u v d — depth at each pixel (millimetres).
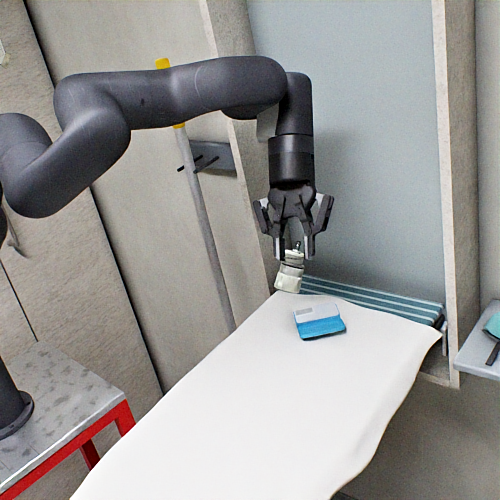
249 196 1225
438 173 1071
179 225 1599
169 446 978
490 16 901
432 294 1212
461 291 1067
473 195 1036
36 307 1652
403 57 1002
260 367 1100
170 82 886
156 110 883
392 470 1591
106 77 855
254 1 1114
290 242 1369
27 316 1634
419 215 1137
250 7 1126
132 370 1973
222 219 1486
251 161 1212
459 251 1025
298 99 982
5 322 1585
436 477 1501
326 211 977
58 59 1547
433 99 1008
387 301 1197
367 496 1718
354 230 1247
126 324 1920
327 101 1130
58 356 1252
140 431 1015
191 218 1555
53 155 794
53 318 1701
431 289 1208
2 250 1546
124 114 864
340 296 1242
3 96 1484
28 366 1242
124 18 1340
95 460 1465
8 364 1262
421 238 1161
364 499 1735
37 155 828
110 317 1864
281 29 1110
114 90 850
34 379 1201
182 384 1097
